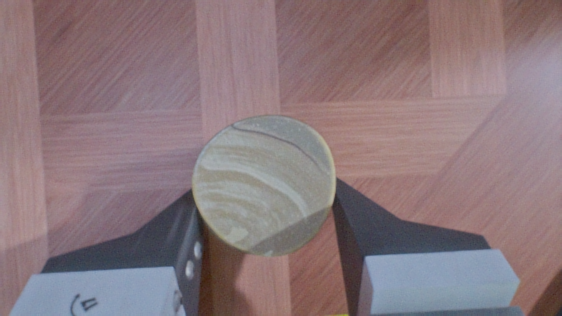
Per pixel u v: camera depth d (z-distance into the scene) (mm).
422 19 195
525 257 200
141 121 189
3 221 187
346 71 194
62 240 188
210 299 192
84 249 121
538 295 200
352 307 132
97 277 108
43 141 187
